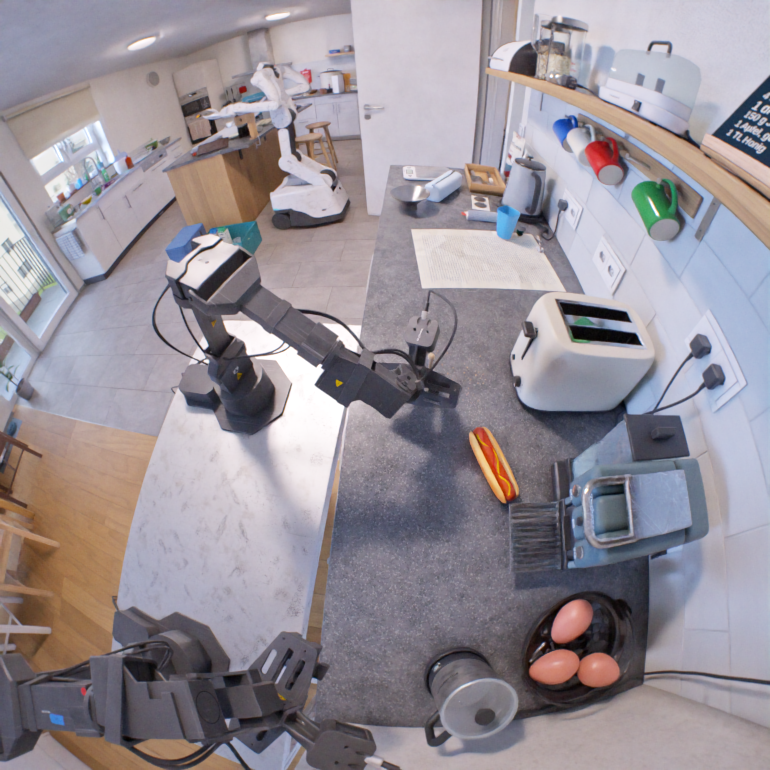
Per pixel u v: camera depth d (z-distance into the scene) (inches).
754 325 9.05
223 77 129.09
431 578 18.50
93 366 77.42
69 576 43.35
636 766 4.29
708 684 6.31
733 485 10.17
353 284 85.69
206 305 14.15
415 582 18.42
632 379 19.34
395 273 33.44
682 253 14.79
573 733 8.52
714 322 12.37
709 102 7.26
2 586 26.54
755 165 4.20
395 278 33.00
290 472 25.99
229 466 26.33
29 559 43.01
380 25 45.75
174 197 138.96
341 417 28.52
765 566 6.29
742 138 4.56
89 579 44.12
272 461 26.53
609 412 23.81
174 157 123.87
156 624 17.91
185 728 3.73
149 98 99.91
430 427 24.15
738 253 9.37
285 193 91.53
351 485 22.10
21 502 49.27
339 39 114.02
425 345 19.20
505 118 70.10
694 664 7.97
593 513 11.92
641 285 20.91
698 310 14.09
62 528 49.74
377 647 16.12
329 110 146.48
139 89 89.25
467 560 18.96
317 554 23.52
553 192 36.21
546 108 30.97
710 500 11.94
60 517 51.25
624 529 11.03
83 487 56.35
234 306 14.91
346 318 79.05
